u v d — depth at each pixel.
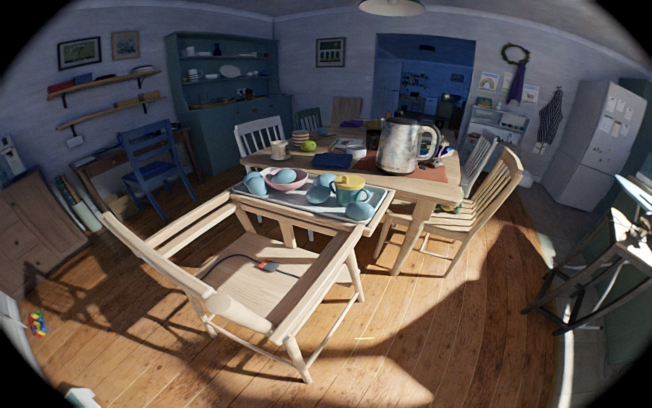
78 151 1.160
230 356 0.721
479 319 0.883
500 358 0.646
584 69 1.158
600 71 1.030
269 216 0.630
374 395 0.574
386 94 4.758
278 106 2.798
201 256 1.284
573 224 1.560
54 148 0.938
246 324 0.227
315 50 2.471
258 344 0.800
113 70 1.088
